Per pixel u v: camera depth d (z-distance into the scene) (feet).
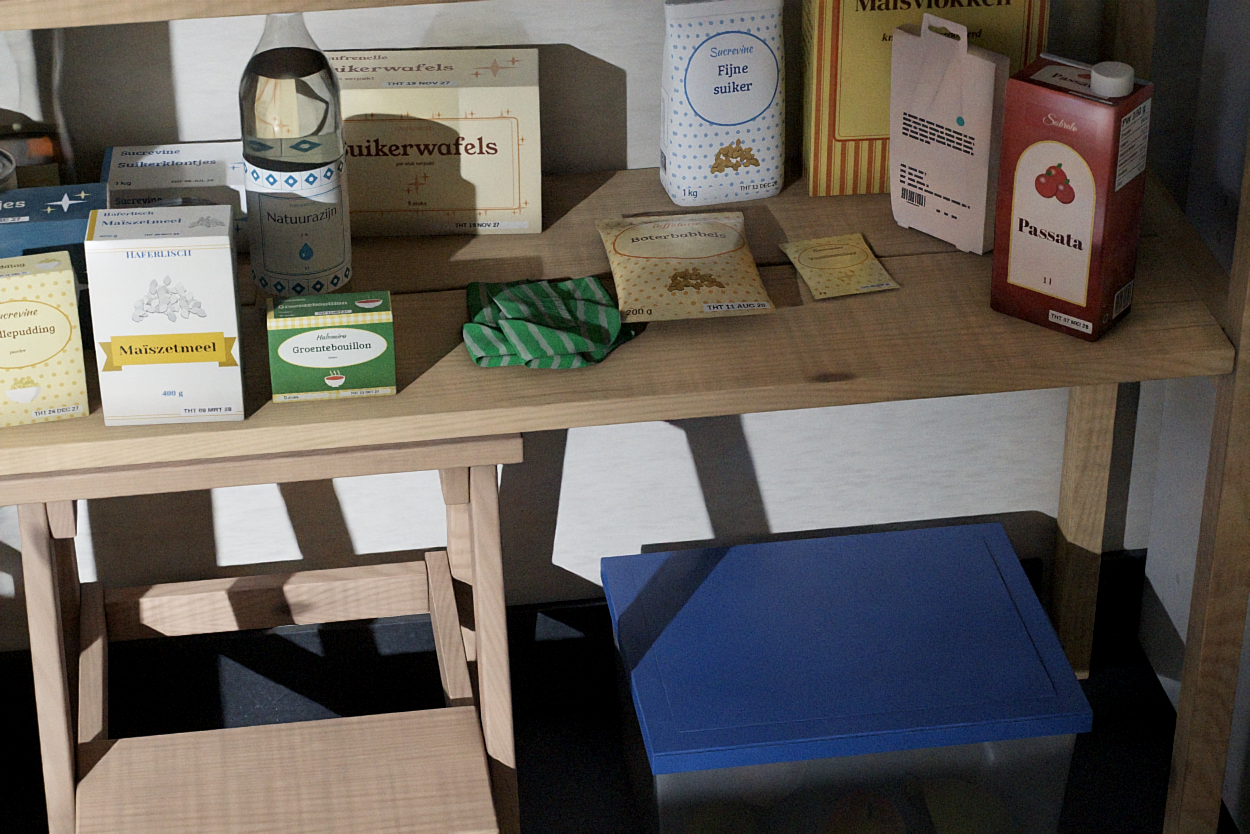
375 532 8.423
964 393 6.990
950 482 8.647
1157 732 8.725
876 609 8.118
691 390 6.882
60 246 6.898
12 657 8.410
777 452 8.495
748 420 8.421
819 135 7.665
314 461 7.009
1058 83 6.856
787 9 7.759
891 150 7.531
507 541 8.511
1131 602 8.940
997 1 7.512
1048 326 7.124
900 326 7.147
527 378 6.933
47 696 7.115
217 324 6.624
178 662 8.506
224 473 6.988
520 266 7.425
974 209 7.407
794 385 6.905
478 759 7.278
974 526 8.490
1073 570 8.729
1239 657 7.544
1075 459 8.519
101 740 7.353
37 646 7.087
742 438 8.451
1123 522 8.824
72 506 7.029
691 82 7.537
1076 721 7.725
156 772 7.237
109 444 6.696
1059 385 7.020
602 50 7.738
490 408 6.813
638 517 8.539
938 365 6.981
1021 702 7.749
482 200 7.521
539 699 8.781
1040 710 7.718
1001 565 8.313
